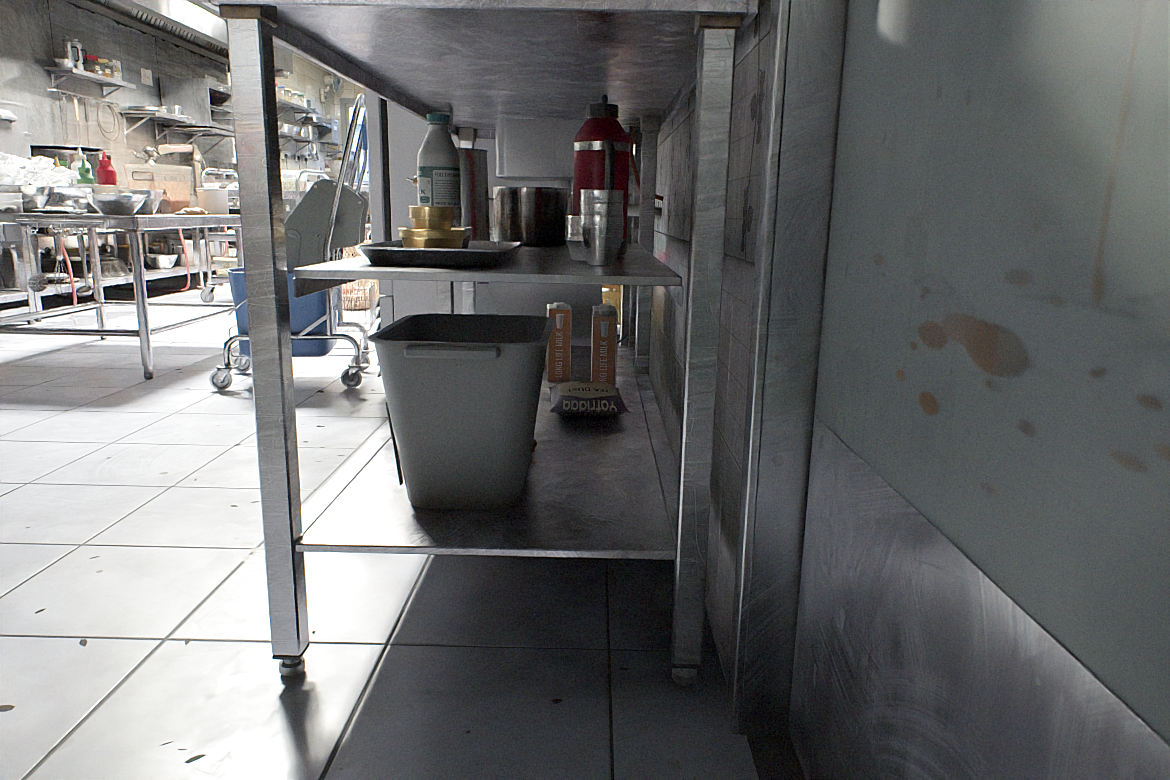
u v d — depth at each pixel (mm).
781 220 877
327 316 2828
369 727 1016
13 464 1992
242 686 1096
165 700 1062
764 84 965
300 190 5120
